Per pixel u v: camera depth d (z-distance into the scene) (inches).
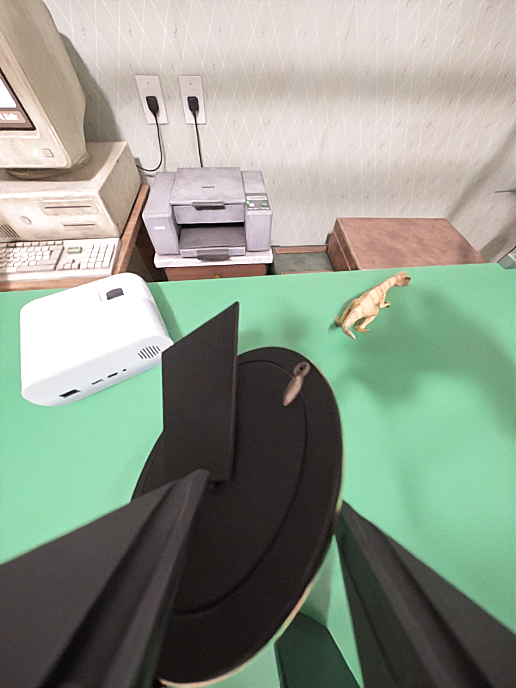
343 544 2.69
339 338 16.43
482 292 19.48
